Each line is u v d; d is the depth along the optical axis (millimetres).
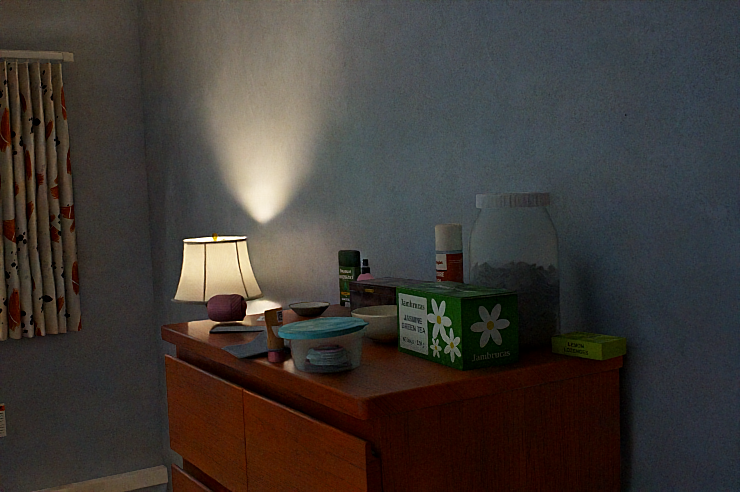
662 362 1382
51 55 3151
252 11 2538
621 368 1454
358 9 2057
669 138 1339
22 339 3234
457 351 1311
